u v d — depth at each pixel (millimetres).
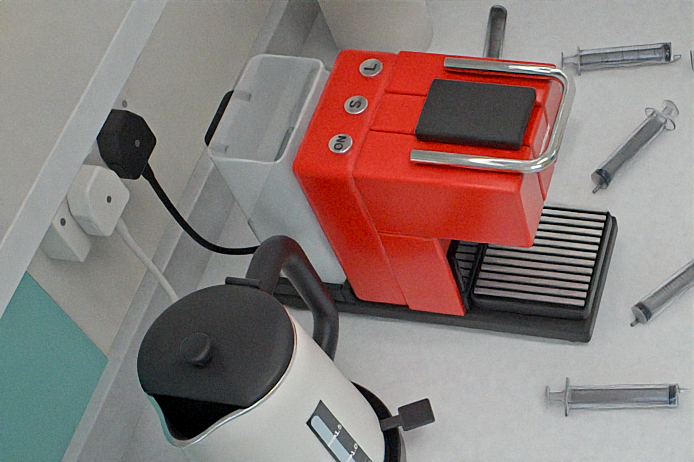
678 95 1213
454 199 901
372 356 1085
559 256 1083
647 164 1172
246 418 825
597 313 1074
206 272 1148
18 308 908
